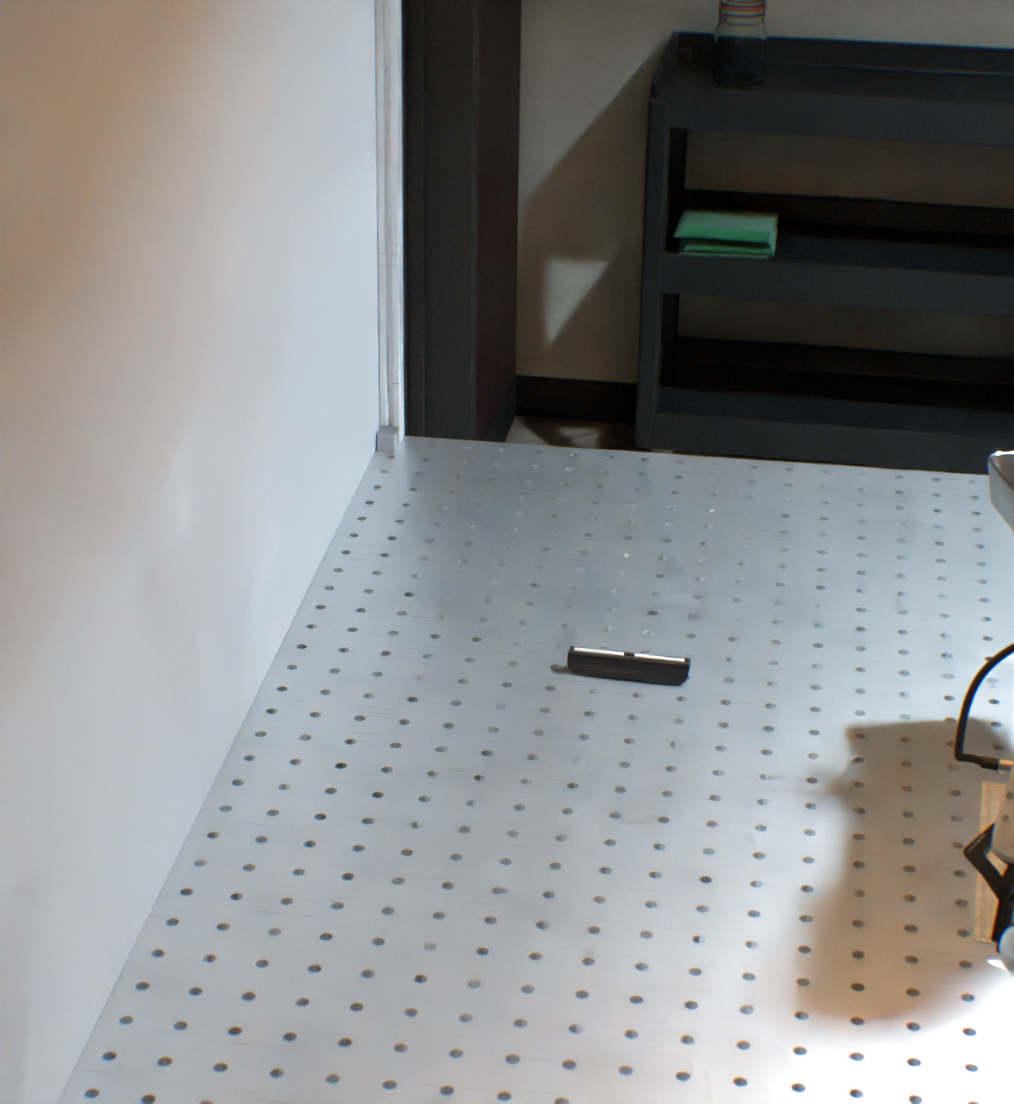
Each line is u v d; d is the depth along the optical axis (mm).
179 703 2279
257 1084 2000
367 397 3149
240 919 2221
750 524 3038
